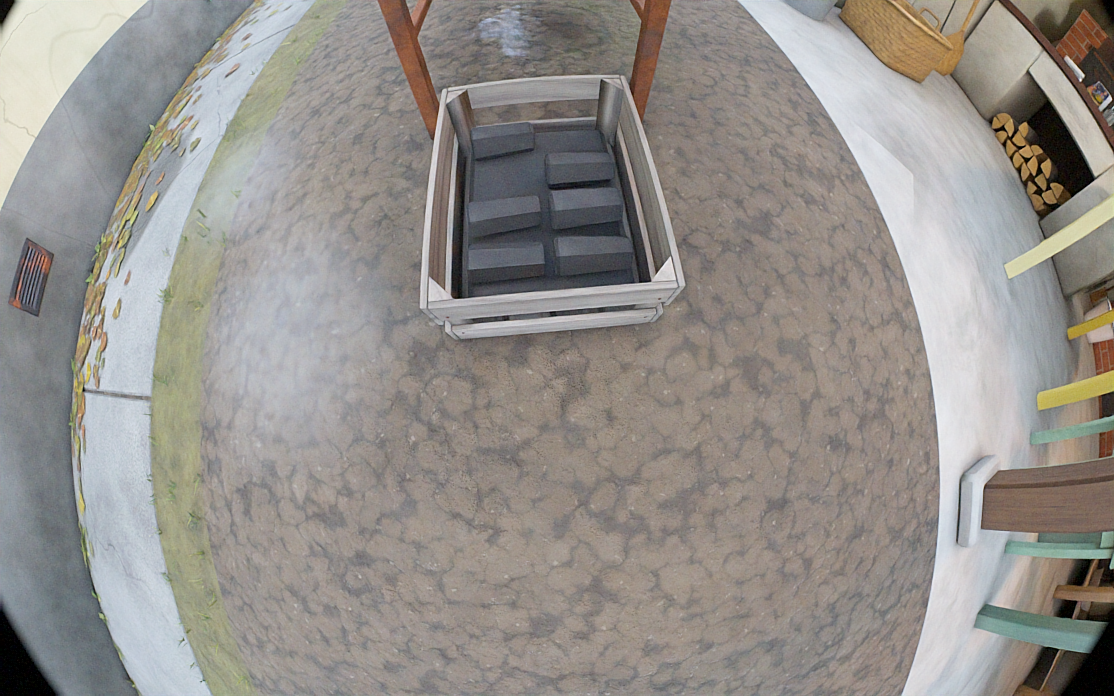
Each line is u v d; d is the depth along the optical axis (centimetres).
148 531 34.8
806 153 60.7
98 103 38.9
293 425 44.9
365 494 42.5
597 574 39.7
